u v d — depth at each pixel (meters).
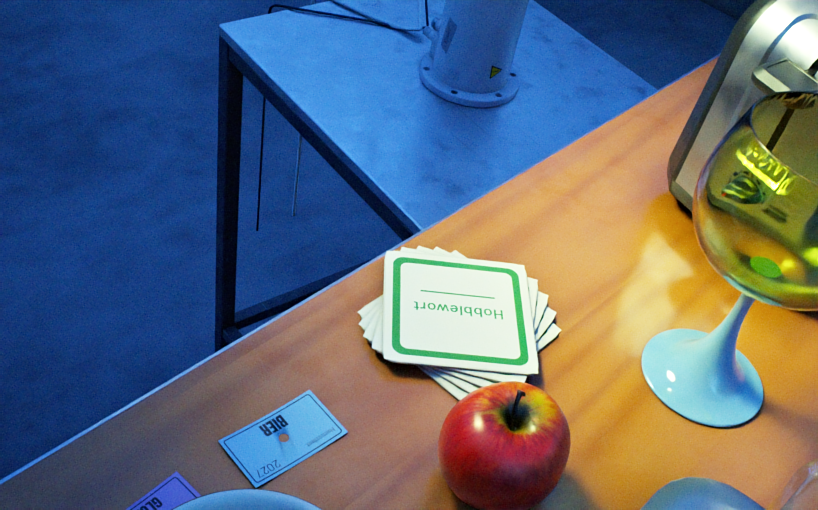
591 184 0.710
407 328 0.559
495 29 1.057
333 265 1.955
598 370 0.572
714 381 0.558
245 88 2.370
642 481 0.517
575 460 0.520
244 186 2.093
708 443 0.544
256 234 1.986
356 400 0.526
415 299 0.577
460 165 1.024
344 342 0.556
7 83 2.231
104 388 1.641
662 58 2.826
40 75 2.274
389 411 0.524
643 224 0.684
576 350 0.581
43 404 1.597
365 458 0.499
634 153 0.749
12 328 1.704
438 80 1.124
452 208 0.968
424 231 0.642
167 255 1.900
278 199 2.079
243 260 1.924
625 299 0.622
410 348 0.548
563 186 0.702
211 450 0.488
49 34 2.408
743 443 0.548
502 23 1.054
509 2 1.037
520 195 0.686
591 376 0.567
